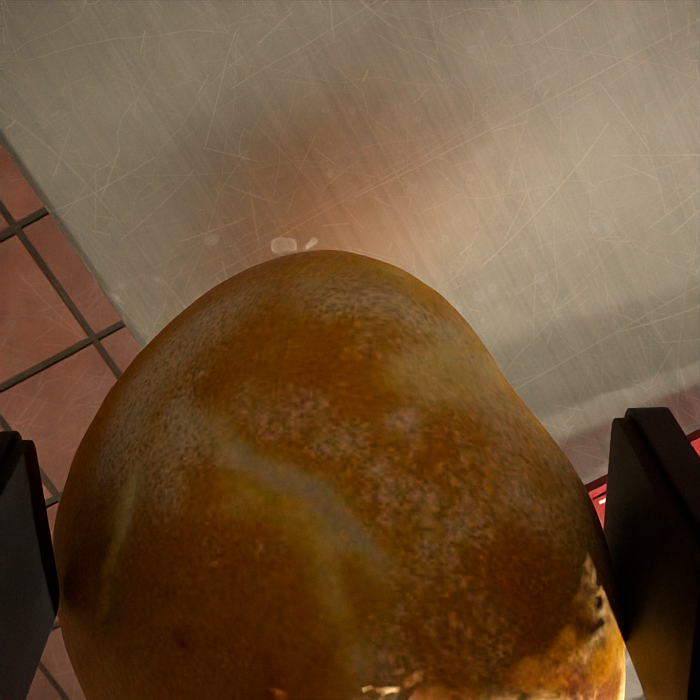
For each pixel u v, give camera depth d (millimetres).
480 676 135
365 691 135
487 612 136
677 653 128
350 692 135
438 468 140
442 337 151
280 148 290
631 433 146
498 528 139
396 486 138
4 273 1230
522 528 140
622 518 149
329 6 278
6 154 1184
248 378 145
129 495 149
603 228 299
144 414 153
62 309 1246
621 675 149
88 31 279
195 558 140
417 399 144
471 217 297
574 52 283
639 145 292
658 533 133
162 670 144
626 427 147
